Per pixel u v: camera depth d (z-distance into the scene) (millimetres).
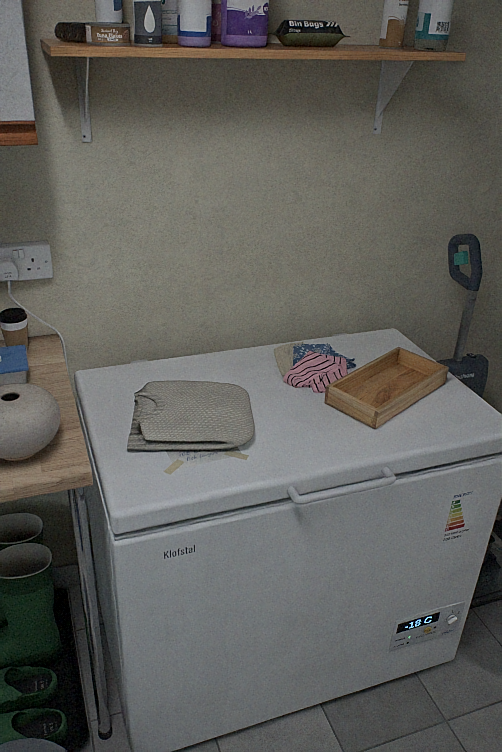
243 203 1726
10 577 1795
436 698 1851
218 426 1403
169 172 1621
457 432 1497
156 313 1793
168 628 1429
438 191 1914
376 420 1477
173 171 1623
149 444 1382
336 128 1714
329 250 1884
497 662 1961
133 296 1746
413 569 1635
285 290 1898
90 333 1755
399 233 1938
